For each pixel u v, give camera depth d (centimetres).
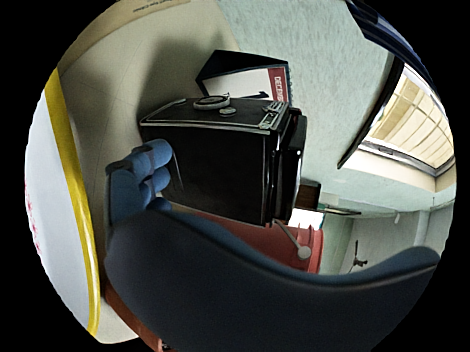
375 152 89.0
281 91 26.0
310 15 19.3
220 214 18.8
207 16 19.9
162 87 18.2
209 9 19.4
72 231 7.1
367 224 416.0
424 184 74.0
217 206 18.2
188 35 18.5
